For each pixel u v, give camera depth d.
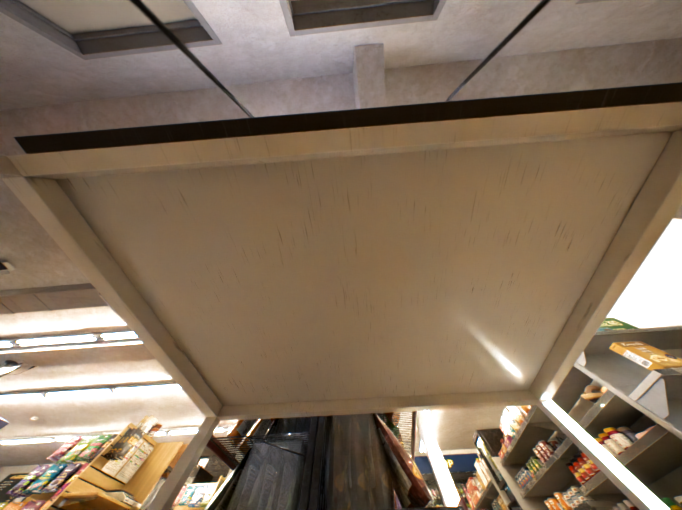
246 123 0.302
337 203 0.373
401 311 0.500
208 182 0.353
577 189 0.367
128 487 1.785
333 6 1.083
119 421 3.916
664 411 0.846
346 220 0.388
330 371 0.609
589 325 0.480
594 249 0.425
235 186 0.356
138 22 1.088
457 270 0.445
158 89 1.530
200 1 0.938
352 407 0.653
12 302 2.159
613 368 1.115
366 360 0.587
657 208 0.351
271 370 0.603
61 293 2.112
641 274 1.494
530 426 1.720
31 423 3.906
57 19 1.036
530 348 0.572
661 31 1.390
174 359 0.530
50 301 2.159
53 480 1.590
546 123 0.287
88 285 2.227
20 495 1.558
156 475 1.852
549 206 0.381
